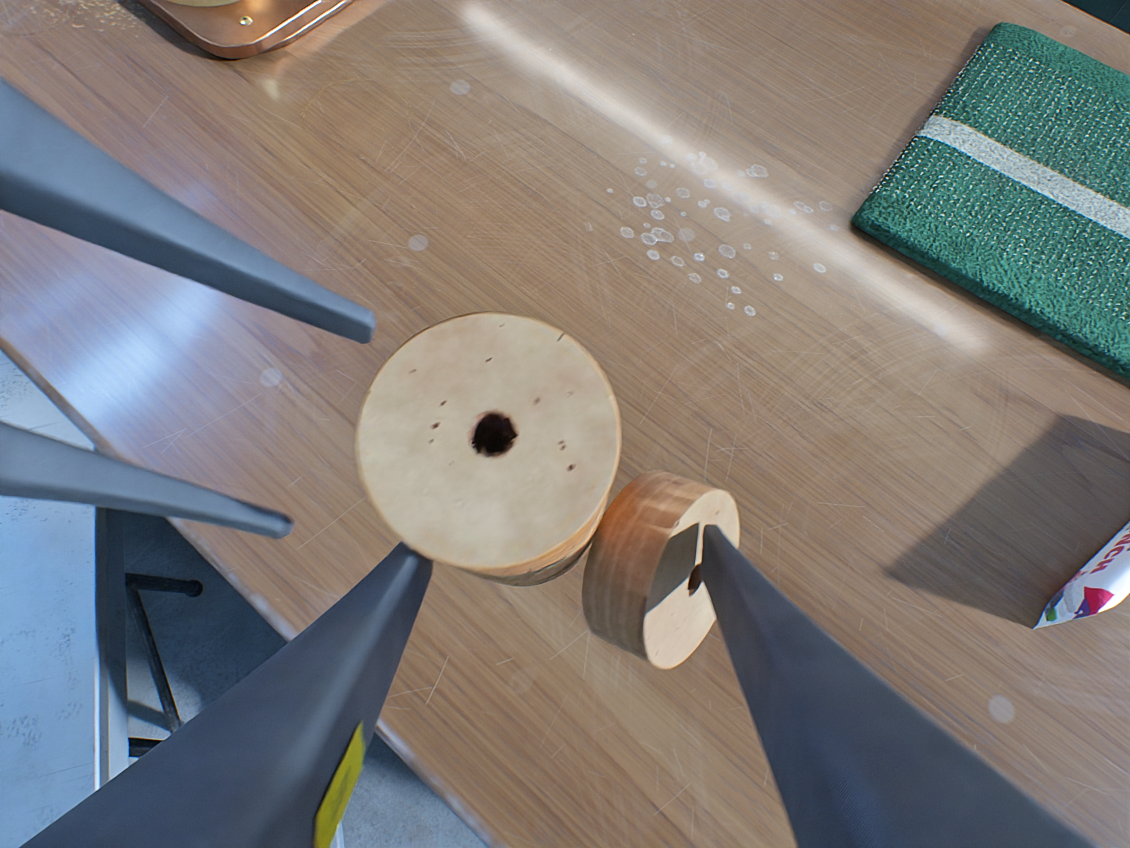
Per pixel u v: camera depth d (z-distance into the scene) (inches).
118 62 19.91
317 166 18.74
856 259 18.19
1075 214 18.55
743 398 16.51
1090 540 15.47
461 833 45.42
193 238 6.30
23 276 17.10
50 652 20.58
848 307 17.61
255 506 5.92
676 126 19.76
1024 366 17.12
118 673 21.60
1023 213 18.51
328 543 14.84
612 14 21.42
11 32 20.19
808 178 19.19
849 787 3.45
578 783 13.25
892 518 15.50
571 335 17.01
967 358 17.15
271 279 6.44
